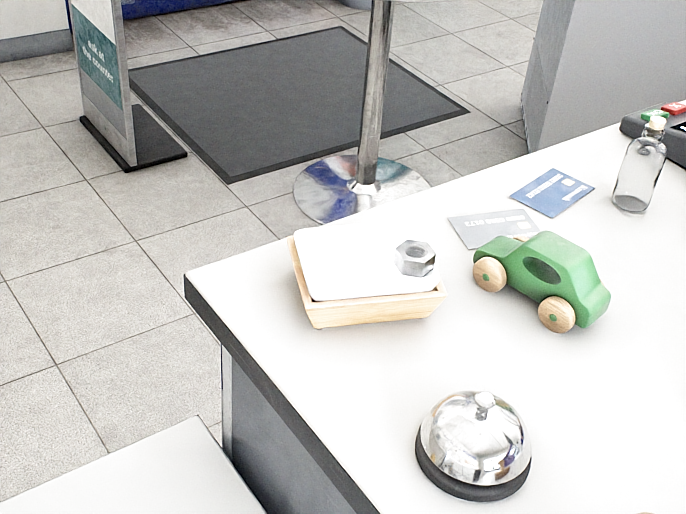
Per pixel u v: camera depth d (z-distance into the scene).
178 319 2.081
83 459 1.745
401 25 3.561
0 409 1.830
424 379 0.705
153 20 3.401
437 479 0.614
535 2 3.864
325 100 2.996
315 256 0.776
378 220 0.875
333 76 3.144
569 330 0.766
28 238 2.280
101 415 1.835
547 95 2.596
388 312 0.740
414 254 0.746
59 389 1.883
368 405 0.678
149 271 2.213
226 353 0.794
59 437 1.783
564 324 0.747
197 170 2.597
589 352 0.746
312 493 0.725
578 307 0.745
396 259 0.736
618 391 0.712
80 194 2.453
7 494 1.671
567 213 0.912
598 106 2.560
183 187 2.521
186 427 0.865
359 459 0.636
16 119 2.740
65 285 2.147
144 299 2.128
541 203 0.919
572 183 0.955
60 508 0.784
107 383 1.906
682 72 2.480
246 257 0.811
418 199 0.911
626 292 0.815
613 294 0.811
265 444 0.782
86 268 2.204
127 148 2.520
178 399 1.884
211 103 2.915
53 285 2.144
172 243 2.311
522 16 3.729
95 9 2.374
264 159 2.666
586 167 0.988
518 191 0.934
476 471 0.600
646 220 0.912
